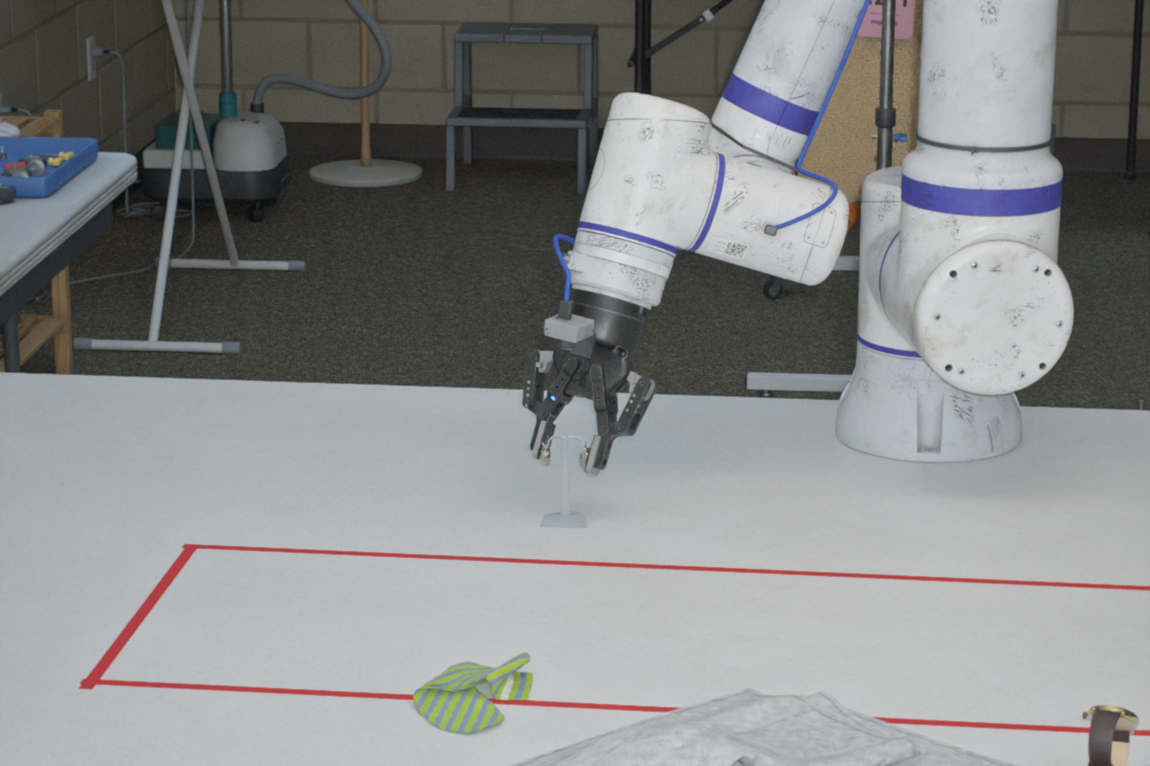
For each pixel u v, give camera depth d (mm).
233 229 7989
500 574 2763
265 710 2436
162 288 6802
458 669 2497
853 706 2448
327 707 2442
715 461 3111
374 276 7471
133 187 8445
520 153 8917
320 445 3163
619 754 2256
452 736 2383
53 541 2852
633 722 2413
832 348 6802
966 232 2888
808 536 2873
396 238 7889
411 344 6826
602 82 8841
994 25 2845
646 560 2803
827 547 2841
